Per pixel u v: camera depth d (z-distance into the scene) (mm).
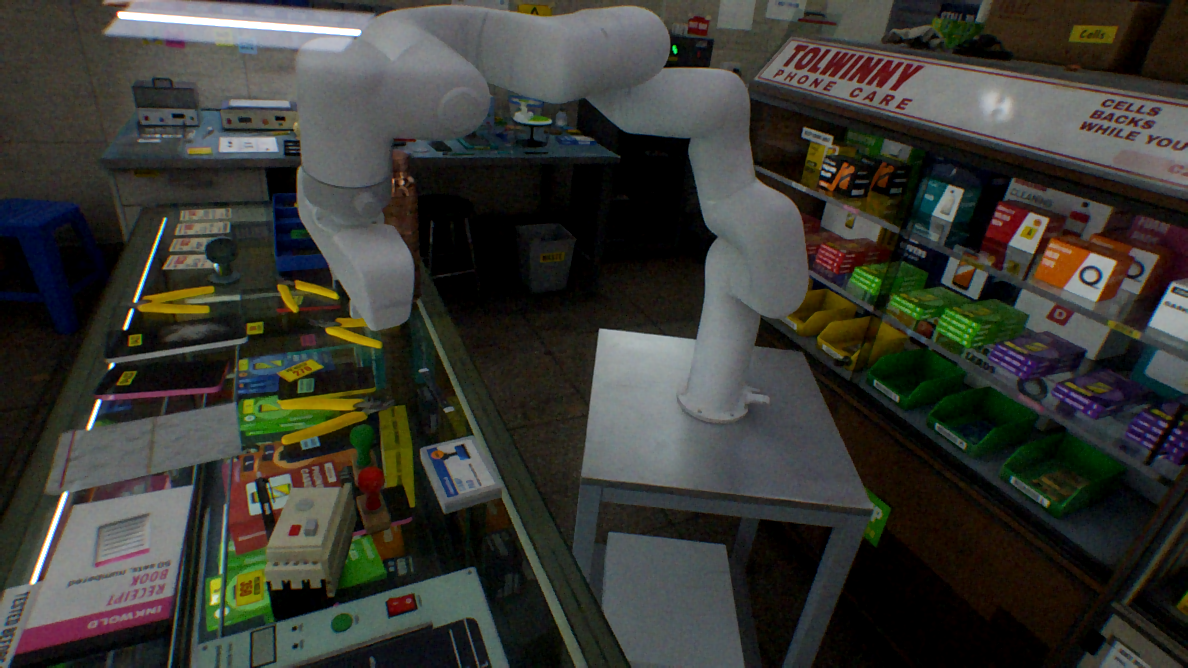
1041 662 1251
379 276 551
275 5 2894
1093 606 1148
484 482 683
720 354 1026
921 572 1484
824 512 931
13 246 2624
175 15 2597
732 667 1216
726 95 756
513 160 2789
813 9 4145
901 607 1548
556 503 1992
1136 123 1072
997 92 1277
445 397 832
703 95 746
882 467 1553
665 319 3214
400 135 540
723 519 2008
